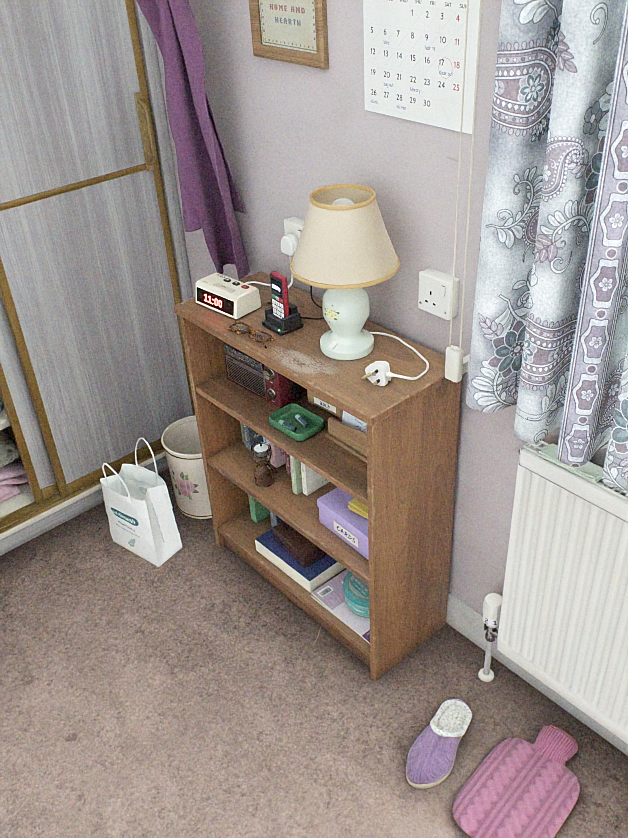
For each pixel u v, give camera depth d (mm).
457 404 1775
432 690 2019
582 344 1295
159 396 2632
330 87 1708
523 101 1225
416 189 1643
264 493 2138
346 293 1691
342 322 1710
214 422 2238
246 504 2469
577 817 1739
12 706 2036
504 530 1876
